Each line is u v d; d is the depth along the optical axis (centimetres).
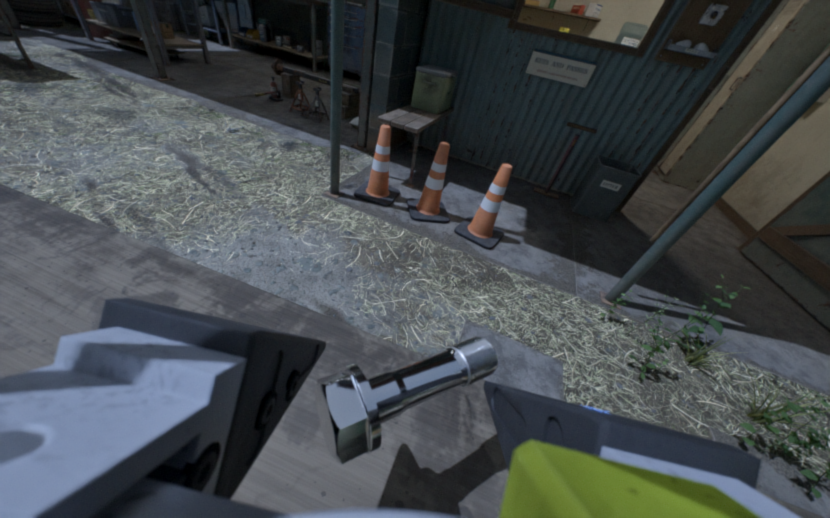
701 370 134.0
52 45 343.1
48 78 265.2
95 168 172.2
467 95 252.9
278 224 161.9
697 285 187.4
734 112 295.8
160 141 211.2
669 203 295.5
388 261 154.1
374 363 19.8
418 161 265.3
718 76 189.1
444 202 213.9
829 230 184.0
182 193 168.3
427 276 150.5
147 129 222.1
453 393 19.1
